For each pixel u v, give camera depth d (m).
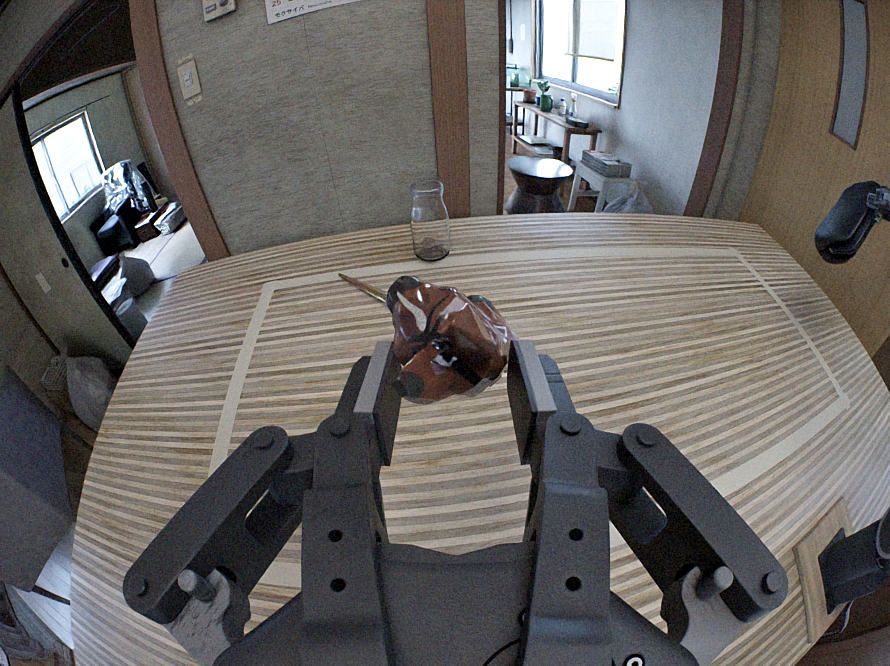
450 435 0.328
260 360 0.404
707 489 0.053
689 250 0.546
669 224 0.615
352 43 0.657
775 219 0.843
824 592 0.106
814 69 0.337
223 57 0.571
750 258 0.538
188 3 0.382
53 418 0.739
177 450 0.309
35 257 0.684
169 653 0.136
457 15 0.628
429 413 0.346
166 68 0.513
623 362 0.376
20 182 0.410
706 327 0.407
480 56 0.731
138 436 0.316
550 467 0.064
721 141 0.945
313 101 0.762
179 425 0.333
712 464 0.273
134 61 1.348
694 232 0.598
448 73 0.763
